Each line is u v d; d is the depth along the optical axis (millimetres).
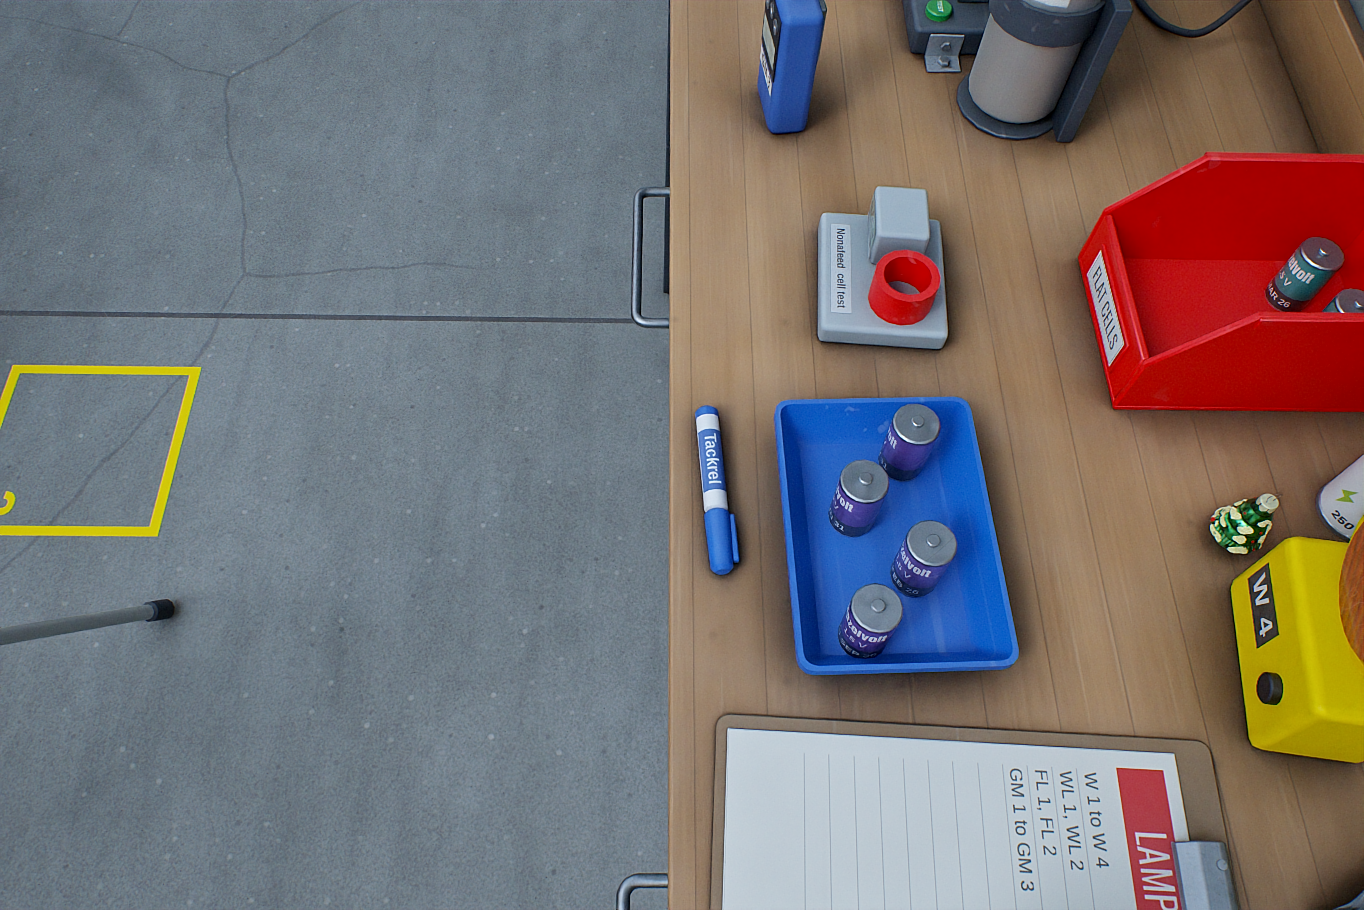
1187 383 780
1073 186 924
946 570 741
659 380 1769
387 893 1375
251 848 1398
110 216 1910
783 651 714
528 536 1625
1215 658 719
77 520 1620
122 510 1629
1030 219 905
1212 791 672
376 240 1898
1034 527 763
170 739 1464
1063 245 892
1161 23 1020
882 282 802
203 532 1615
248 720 1479
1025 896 637
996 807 662
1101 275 830
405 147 2009
